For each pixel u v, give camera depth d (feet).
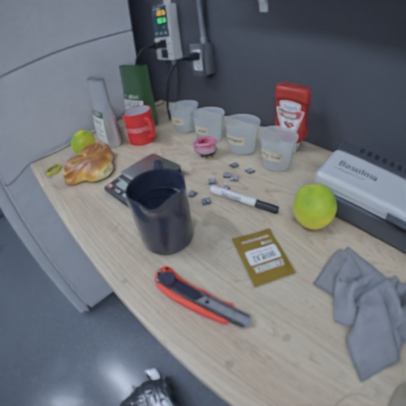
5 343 3.493
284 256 1.264
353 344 0.834
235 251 1.338
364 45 1.327
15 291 4.492
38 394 2.820
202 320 1.060
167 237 1.254
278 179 1.767
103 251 1.409
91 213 1.673
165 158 1.958
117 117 3.126
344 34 1.387
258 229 1.438
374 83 1.442
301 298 1.083
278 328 0.989
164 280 1.155
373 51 1.303
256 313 1.059
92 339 3.759
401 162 1.579
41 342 3.629
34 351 3.466
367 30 1.237
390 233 1.163
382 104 1.481
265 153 1.779
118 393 3.030
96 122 2.328
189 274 1.255
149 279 1.248
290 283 1.153
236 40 2.090
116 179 1.841
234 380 0.837
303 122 1.811
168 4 2.192
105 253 1.396
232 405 0.799
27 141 2.380
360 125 1.717
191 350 0.955
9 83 1.930
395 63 1.227
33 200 2.709
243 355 0.917
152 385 2.661
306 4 1.432
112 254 1.388
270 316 1.039
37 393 2.831
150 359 3.498
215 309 1.061
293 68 1.877
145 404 2.409
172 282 1.154
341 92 1.690
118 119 2.943
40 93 2.255
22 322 3.917
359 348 0.818
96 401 2.890
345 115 1.773
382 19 1.098
